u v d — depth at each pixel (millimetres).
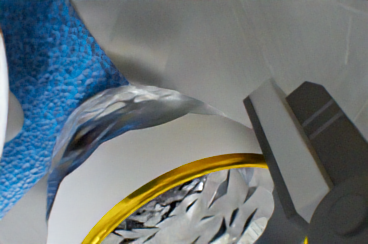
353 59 145
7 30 100
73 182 77
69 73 110
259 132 72
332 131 64
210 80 128
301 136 63
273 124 70
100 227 66
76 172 78
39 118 112
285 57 134
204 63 125
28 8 99
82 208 71
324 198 50
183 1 115
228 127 81
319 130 67
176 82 124
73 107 114
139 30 114
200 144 73
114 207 67
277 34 130
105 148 78
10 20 99
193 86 127
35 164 117
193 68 124
